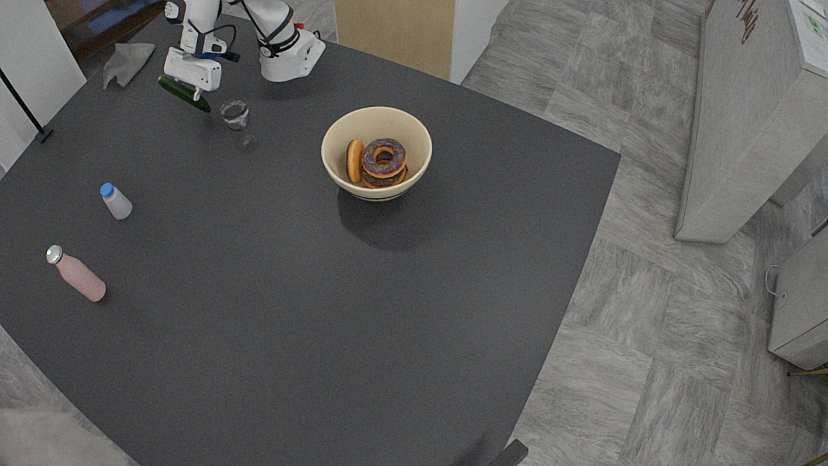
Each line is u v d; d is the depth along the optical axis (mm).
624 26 2740
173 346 1058
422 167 1111
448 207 1217
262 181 1261
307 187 1249
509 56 2554
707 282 1926
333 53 1486
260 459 946
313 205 1224
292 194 1240
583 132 2303
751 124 1438
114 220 1216
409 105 1374
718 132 1833
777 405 1644
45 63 1693
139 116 1392
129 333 1070
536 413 1705
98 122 1392
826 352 1478
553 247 1165
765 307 1859
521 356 1045
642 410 1689
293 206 1224
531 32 2663
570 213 1208
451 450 956
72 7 2308
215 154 1307
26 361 1773
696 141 2175
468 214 1208
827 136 1623
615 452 1621
